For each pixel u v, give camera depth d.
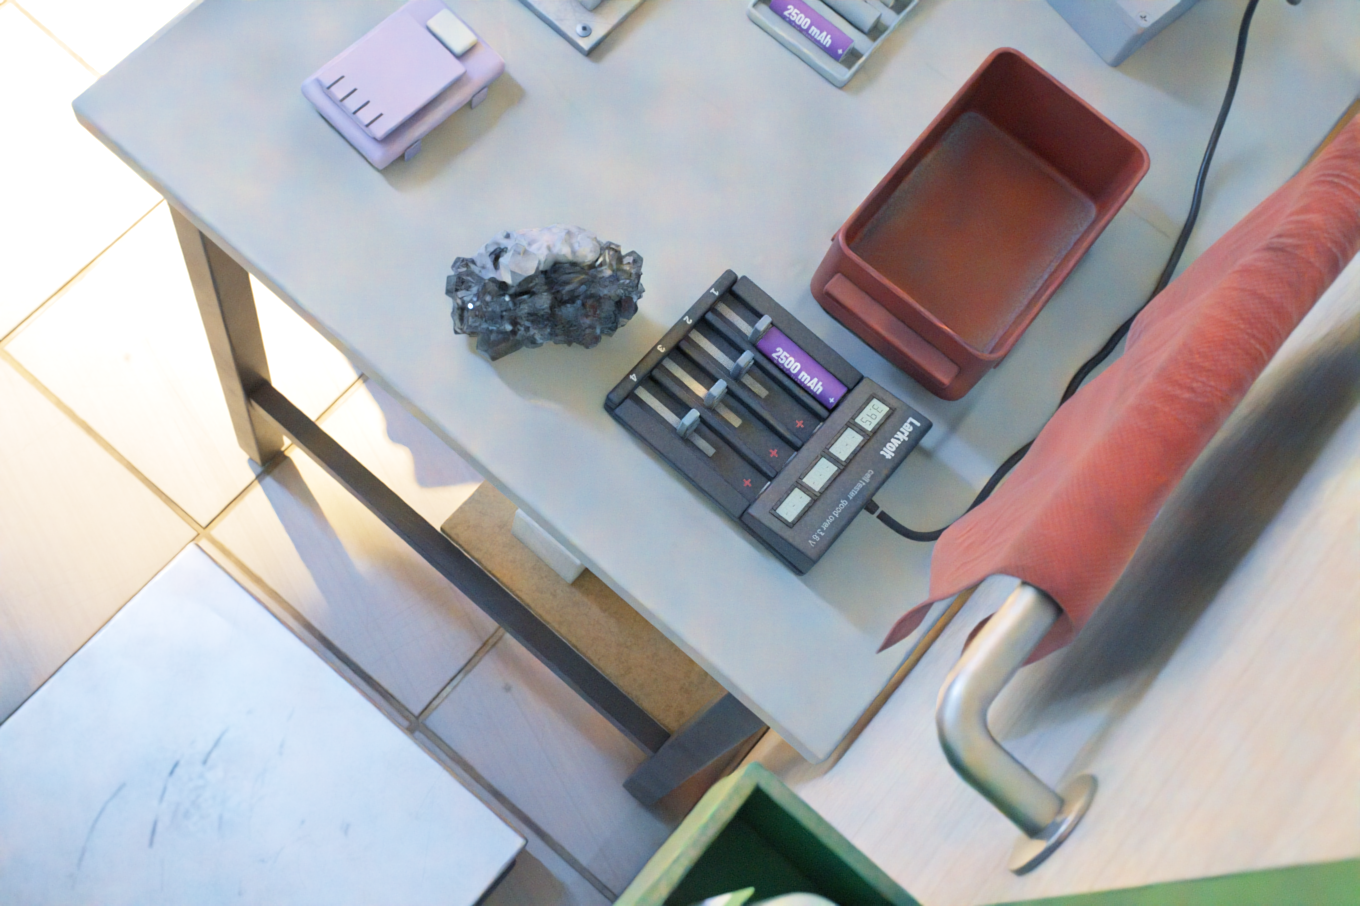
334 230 1.086
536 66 1.147
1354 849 0.311
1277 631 0.454
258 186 1.087
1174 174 1.203
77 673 1.630
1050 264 1.158
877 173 1.164
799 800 0.483
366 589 1.780
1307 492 0.538
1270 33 1.255
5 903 1.556
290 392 1.833
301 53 1.121
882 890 0.479
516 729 1.761
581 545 1.049
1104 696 0.568
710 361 1.083
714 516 1.068
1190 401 0.536
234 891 1.592
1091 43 1.221
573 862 1.731
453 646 1.777
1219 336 0.548
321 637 1.759
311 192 1.091
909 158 1.086
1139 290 1.169
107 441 1.784
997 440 1.116
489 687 1.770
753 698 1.037
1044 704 0.642
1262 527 0.554
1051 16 1.228
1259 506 0.581
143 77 1.097
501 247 1.020
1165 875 0.387
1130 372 0.615
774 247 1.134
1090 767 0.515
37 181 1.860
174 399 1.810
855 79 1.184
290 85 1.112
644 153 1.139
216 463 1.796
